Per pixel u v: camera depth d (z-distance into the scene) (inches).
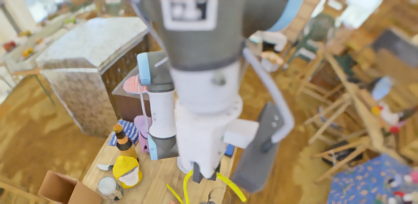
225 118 4.94
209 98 4.24
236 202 52.64
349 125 56.94
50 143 63.41
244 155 5.40
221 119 4.98
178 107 5.90
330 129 51.92
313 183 52.47
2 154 65.47
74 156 60.44
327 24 39.72
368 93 28.63
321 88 62.75
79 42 25.39
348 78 30.67
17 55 33.57
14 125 70.31
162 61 8.88
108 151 25.87
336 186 39.63
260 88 66.90
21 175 60.60
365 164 28.97
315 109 57.35
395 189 20.53
